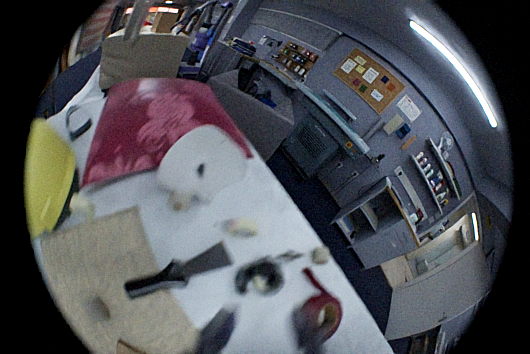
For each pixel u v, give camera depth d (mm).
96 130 148
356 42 1282
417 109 1109
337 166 2070
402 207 1223
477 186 554
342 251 1627
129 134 184
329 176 2201
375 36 1013
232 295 215
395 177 1546
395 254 1254
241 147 350
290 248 341
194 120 281
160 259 187
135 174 233
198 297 185
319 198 1998
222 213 304
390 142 1495
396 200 1192
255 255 287
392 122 1374
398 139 1410
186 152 252
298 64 1971
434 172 1134
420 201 1301
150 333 97
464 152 689
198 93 332
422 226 1330
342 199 2138
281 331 204
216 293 204
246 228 253
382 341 246
